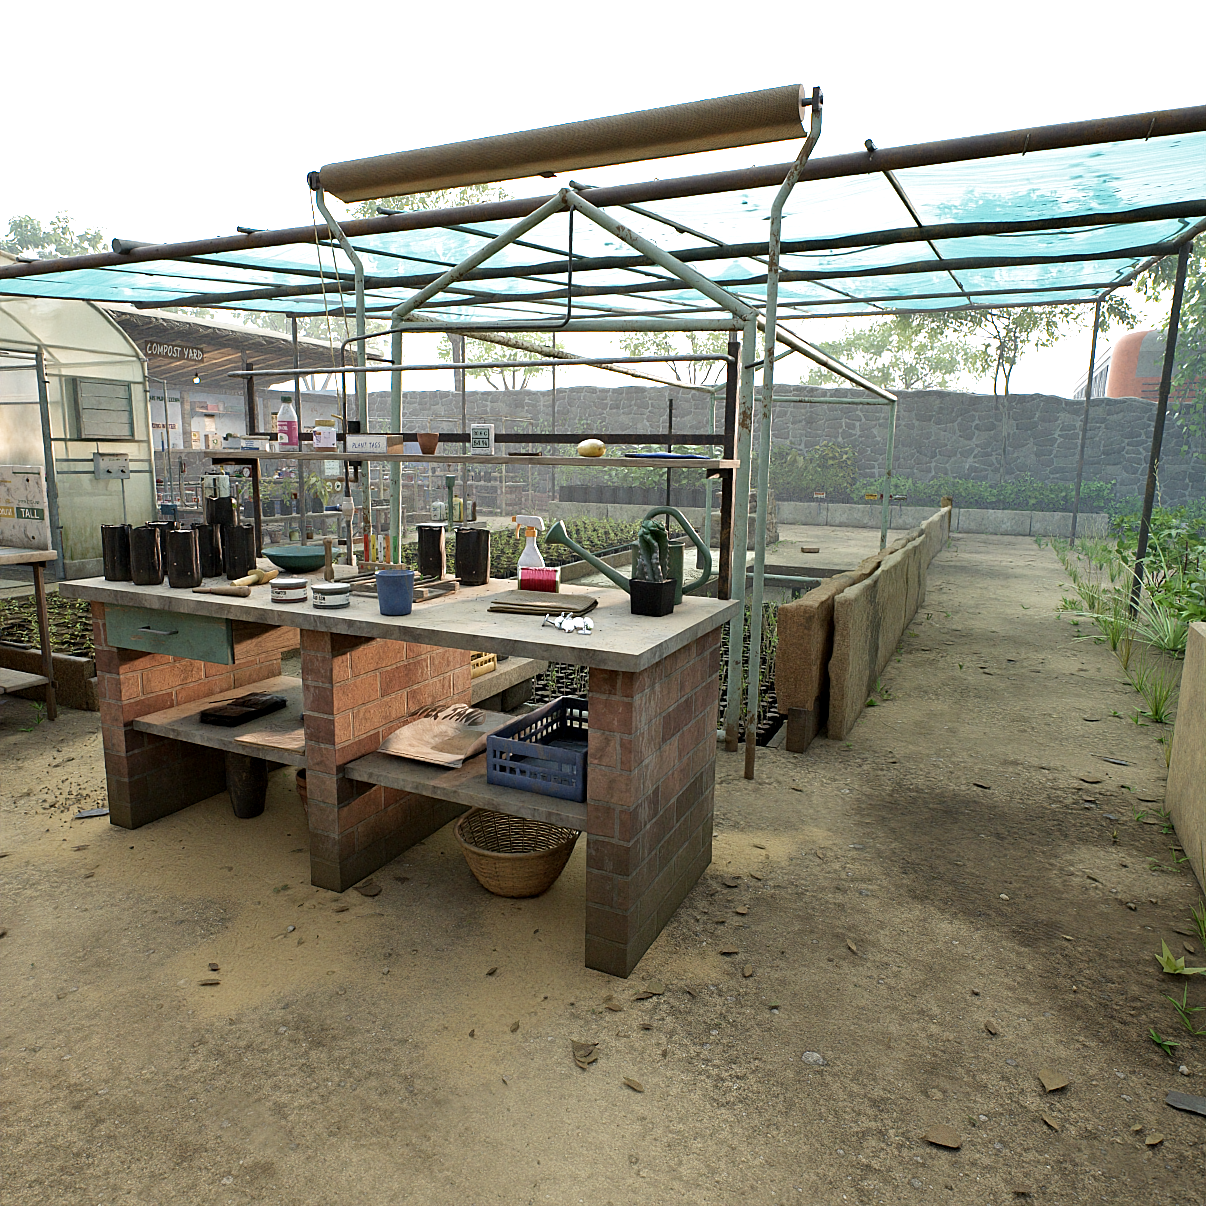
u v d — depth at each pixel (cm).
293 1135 149.9
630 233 334.8
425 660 258.2
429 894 232.6
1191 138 309.9
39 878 237.6
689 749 224.3
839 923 221.7
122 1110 155.4
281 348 1307.8
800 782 317.2
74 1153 145.8
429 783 217.1
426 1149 147.5
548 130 311.5
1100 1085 165.3
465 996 189.1
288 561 276.3
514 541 977.2
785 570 948.9
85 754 334.2
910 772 329.5
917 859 258.3
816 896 234.8
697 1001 188.9
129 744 264.9
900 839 270.6
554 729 249.2
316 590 217.6
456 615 212.8
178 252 480.0
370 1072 165.6
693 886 238.7
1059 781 322.6
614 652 177.0
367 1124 152.7
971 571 928.5
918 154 312.4
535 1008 185.4
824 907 229.2
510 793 211.5
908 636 582.7
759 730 392.7
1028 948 211.3
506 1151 147.2
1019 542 1269.1
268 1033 176.1
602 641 185.7
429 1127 152.2
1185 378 1349.2
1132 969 203.3
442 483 1732.6
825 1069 168.5
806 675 343.6
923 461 1538.9
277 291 720.2
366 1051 171.4
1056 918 225.6
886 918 224.4
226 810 284.2
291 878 240.5
